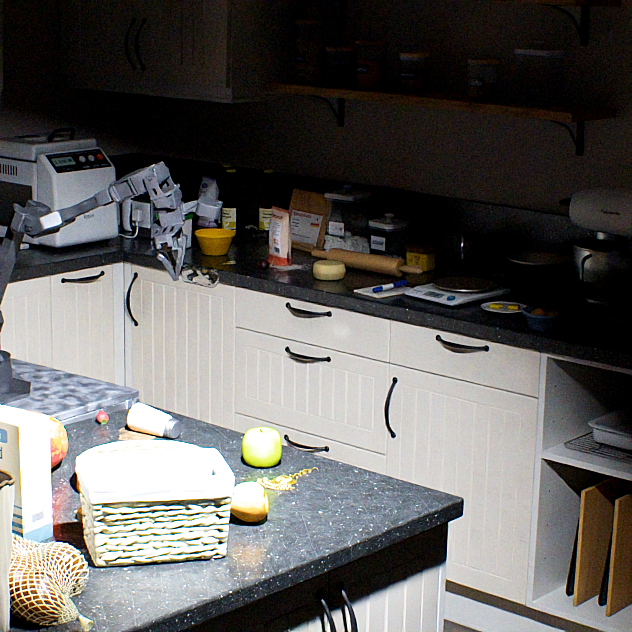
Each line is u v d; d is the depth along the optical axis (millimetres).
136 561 2501
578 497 4304
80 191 5059
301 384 4662
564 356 4024
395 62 4999
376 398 4474
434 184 4974
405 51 4965
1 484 2153
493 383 4188
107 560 2490
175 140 5733
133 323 5125
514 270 4516
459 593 4473
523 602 4232
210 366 4913
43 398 3370
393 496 2849
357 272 4781
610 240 4179
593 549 4194
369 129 5115
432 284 4515
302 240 5153
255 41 5054
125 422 3259
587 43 4513
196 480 2488
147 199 5239
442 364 4294
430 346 4313
